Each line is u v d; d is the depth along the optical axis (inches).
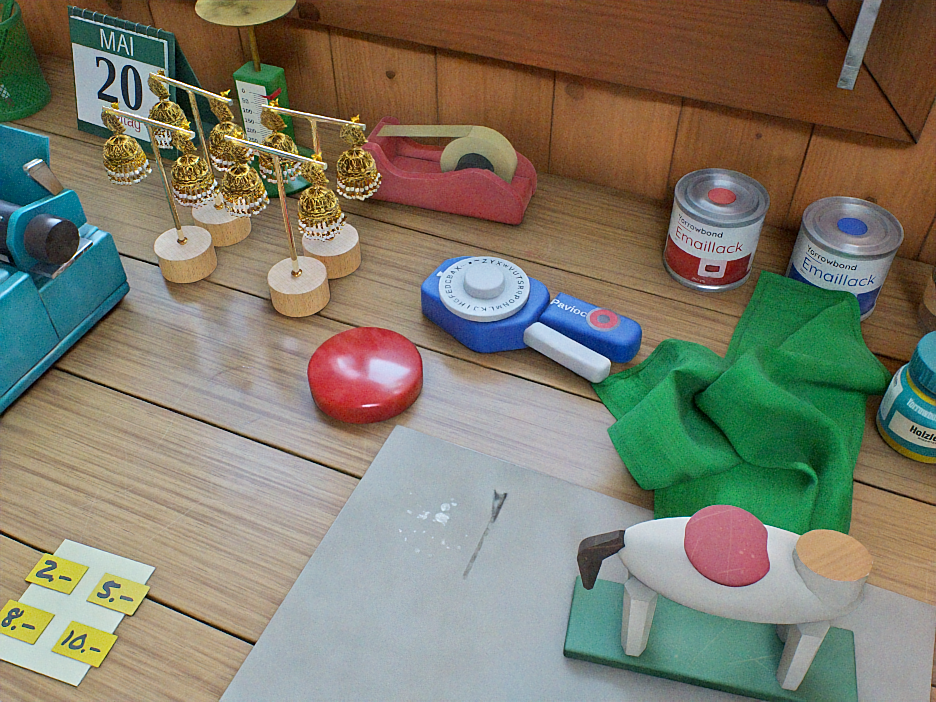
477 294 26.75
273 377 26.64
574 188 33.32
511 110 33.09
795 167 30.04
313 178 24.87
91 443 24.91
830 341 25.88
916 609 21.11
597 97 31.30
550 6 29.03
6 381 25.12
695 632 20.31
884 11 25.14
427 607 21.22
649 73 29.18
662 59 28.69
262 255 30.66
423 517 23.00
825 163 29.54
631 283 29.54
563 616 21.04
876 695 19.67
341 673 20.09
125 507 23.40
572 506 23.21
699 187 28.72
